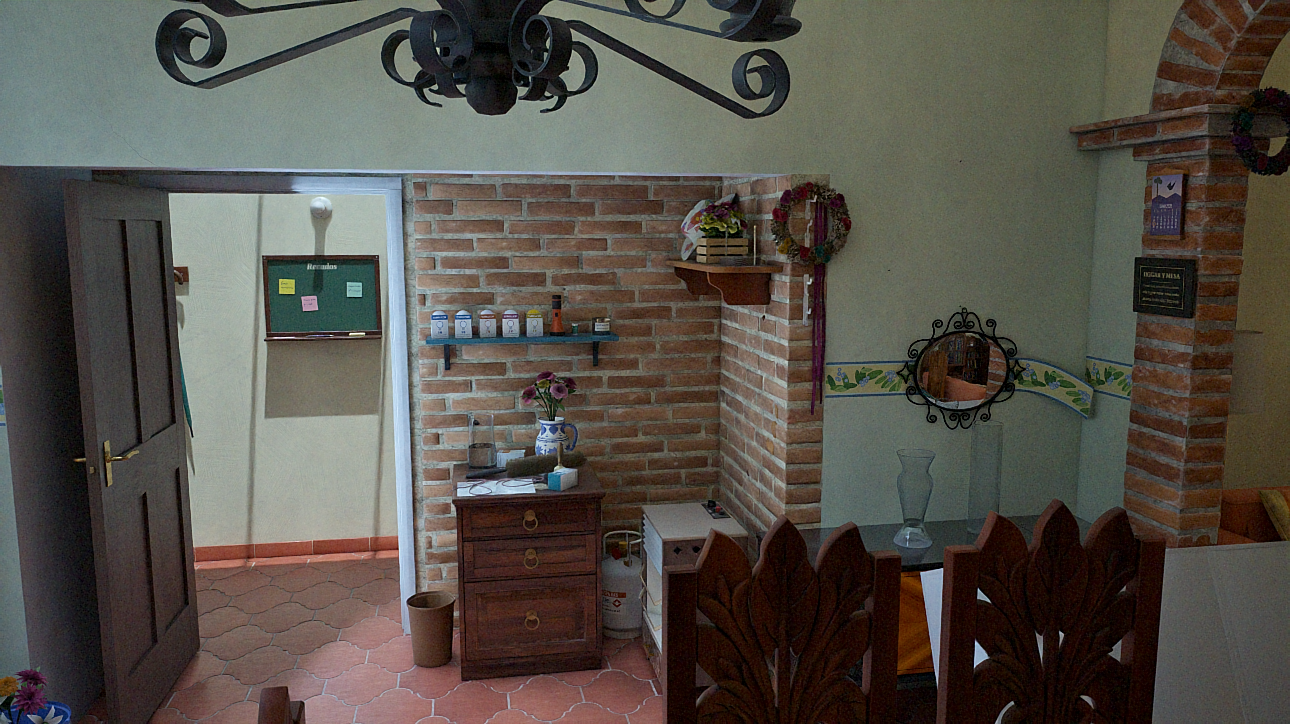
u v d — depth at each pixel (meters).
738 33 0.984
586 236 4.235
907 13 3.423
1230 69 3.019
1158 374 3.320
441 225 4.107
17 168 3.102
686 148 3.342
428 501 4.267
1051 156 3.604
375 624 4.426
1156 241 3.313
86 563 3.668
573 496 3.780
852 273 3.520
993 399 3.679
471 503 3.709
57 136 2.971
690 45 3.295
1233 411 3.319
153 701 3.597
